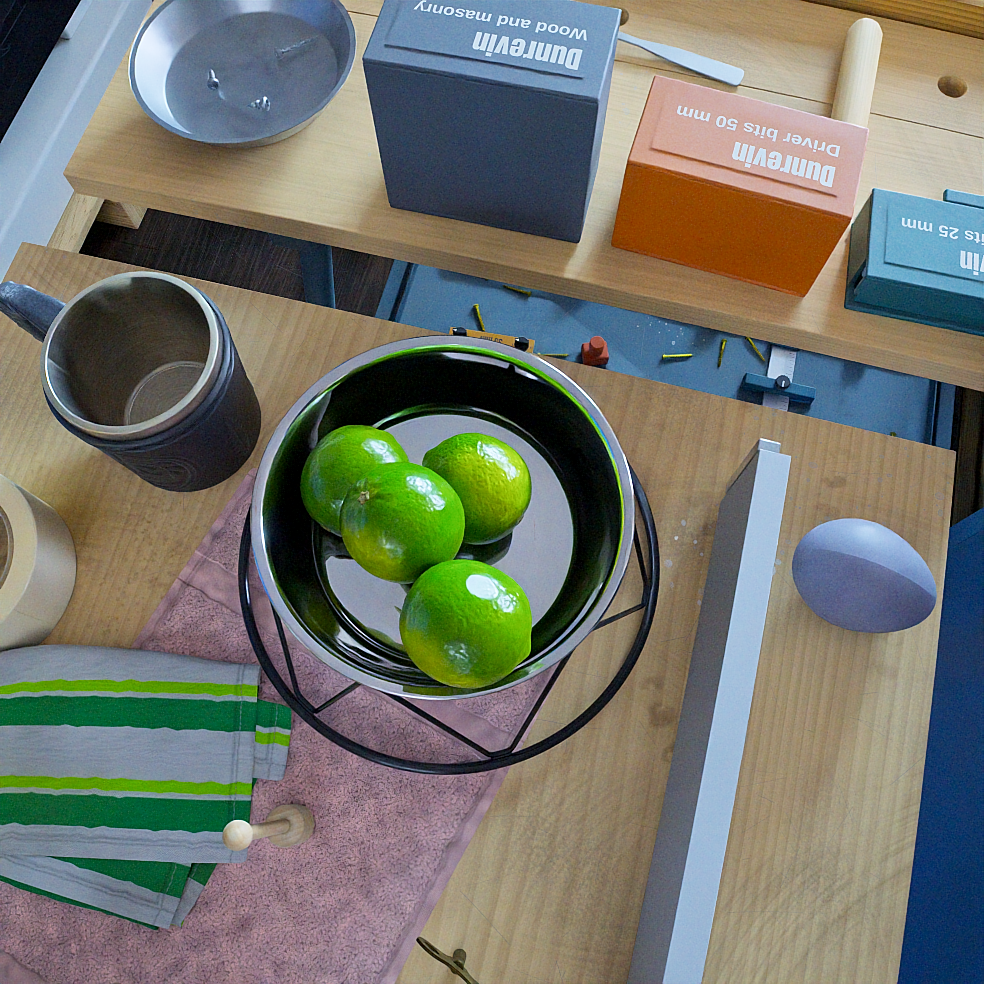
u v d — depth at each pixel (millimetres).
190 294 450
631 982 425
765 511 427
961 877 506
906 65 597
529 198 520
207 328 472
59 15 1271
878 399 1109
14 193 1255
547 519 466
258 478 421
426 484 381
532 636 441
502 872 454
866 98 560
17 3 1181
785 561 505
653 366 1128
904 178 566
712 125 480
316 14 591
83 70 1328
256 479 421
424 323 1152
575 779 468
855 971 435
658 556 501
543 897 449
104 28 1355
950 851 527
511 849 457
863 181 565
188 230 1505
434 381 469
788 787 465
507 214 540
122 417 513
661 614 496
